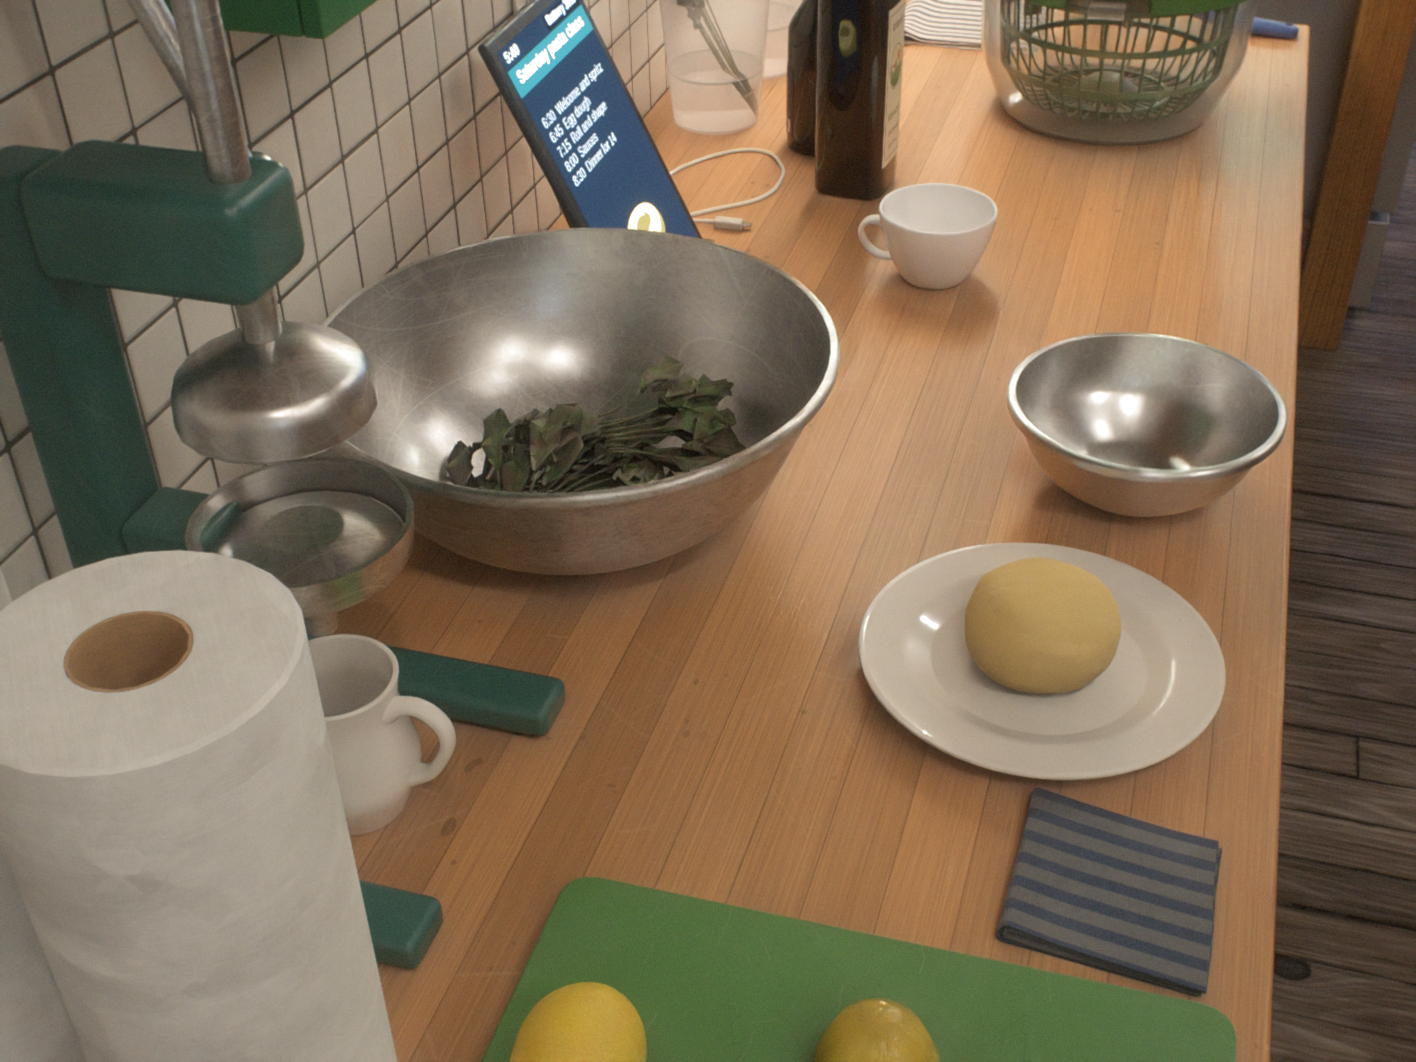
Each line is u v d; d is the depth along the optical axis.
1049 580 0.935
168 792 0.538
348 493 0.834
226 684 0.557
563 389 1.193
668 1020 0.768
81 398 0.760
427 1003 0.791
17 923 0.668
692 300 1.173
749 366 1.148
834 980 0.784
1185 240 1.419
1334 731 2.241
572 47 1.273
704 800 0.895
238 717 0.544
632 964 0.794
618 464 1.093
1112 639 0.926
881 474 1.143
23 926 0.671
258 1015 0.612
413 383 1.145
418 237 1.225
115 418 0.786
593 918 0.818
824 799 0.894
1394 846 2.071
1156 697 0.933
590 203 1.247
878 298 1.348
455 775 0.915
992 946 0.811
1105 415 1.164
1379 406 2.897
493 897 0.843
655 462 1.096
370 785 0.850
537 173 1.427
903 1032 0.714
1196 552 1.063
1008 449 1.165
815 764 0.915
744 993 0.779
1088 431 1.159
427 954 0.815
